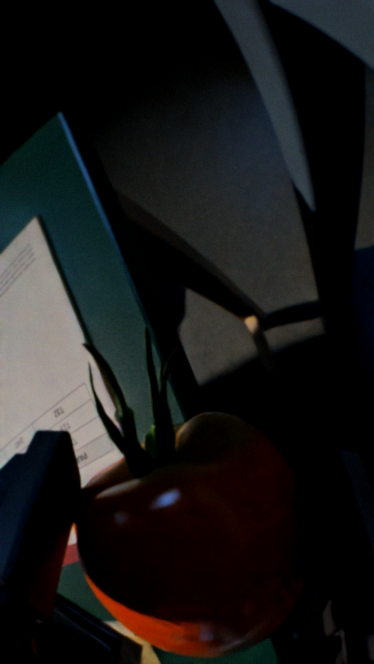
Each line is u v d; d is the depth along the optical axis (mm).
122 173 800
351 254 240
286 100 64
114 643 221
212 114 635
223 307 547
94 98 702
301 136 86
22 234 158
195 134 681
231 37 448
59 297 161
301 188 144
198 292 442
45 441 66
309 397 835
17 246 161
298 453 691
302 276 746
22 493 57
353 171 114
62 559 72
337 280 309
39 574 59
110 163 797
